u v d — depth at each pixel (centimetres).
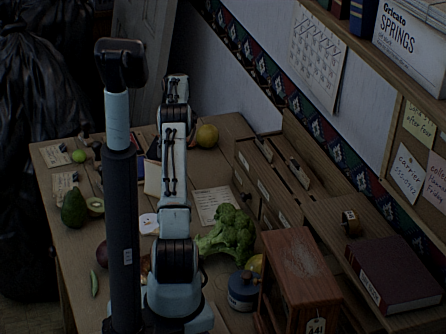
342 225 145.6
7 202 231.0
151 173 184.6
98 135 211.4
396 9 107.1
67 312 237.7
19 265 243.8
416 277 133.3
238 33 217.4
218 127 218.3
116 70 94.3
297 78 183.5
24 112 221.9
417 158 136.8
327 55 164.3
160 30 234.6
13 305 254.6
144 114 255.2
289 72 187.5
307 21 171.2
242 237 161.7
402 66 108.0
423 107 100.9
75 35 256.7
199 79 262.6
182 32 272.8
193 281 127.5
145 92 255.6
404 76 106.4
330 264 153.8
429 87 102.3
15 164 221.9
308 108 180.4
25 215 234.5
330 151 173.0
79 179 193.5
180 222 125.3
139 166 197.5
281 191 172.1
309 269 131.6
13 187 226.4
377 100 148.8
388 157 146.0
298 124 183.4
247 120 222.9
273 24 191.9
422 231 141.3
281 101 195.6
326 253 158.5
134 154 102.3
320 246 160.3
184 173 130.7
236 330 153.0
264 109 208.1
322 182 175.0
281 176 177.4
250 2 204.4
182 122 136.9
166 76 163.2
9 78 217.6
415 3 102.8
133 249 112.0
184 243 123.5
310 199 170.2
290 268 131.7
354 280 136.5
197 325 129.0
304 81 177.5
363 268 134.6
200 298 129.9
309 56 173.0
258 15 200.5
